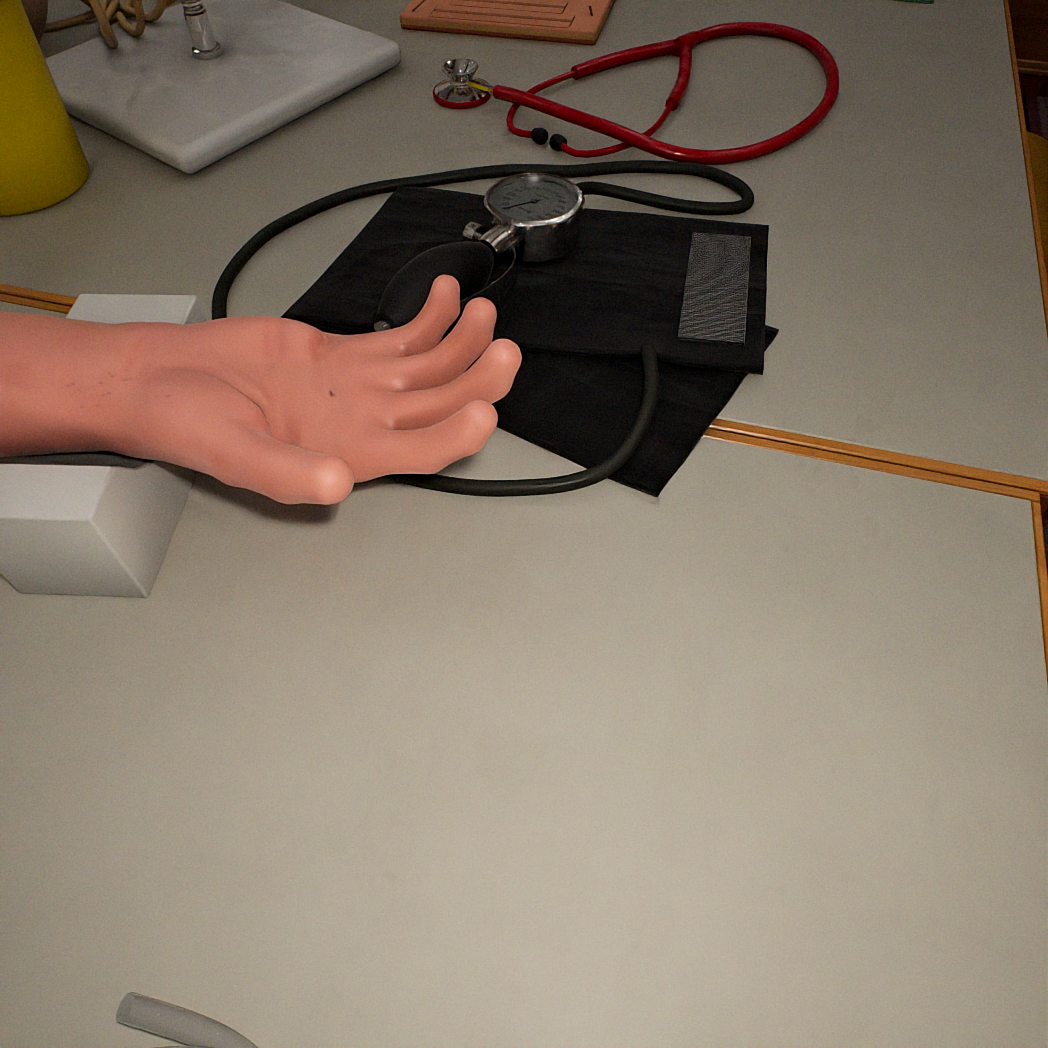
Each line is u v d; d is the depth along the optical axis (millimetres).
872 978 264
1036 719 316
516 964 269
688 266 485
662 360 434
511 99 603
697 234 506
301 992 265
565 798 302
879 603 350
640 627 345
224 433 305
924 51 664
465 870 287
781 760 309
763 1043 254
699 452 404
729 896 280
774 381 434
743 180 553
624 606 351
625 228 515
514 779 307
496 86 608
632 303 466
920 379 432
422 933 275
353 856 291
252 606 355
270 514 386
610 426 413
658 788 303
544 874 286
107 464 351
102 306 392
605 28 703
